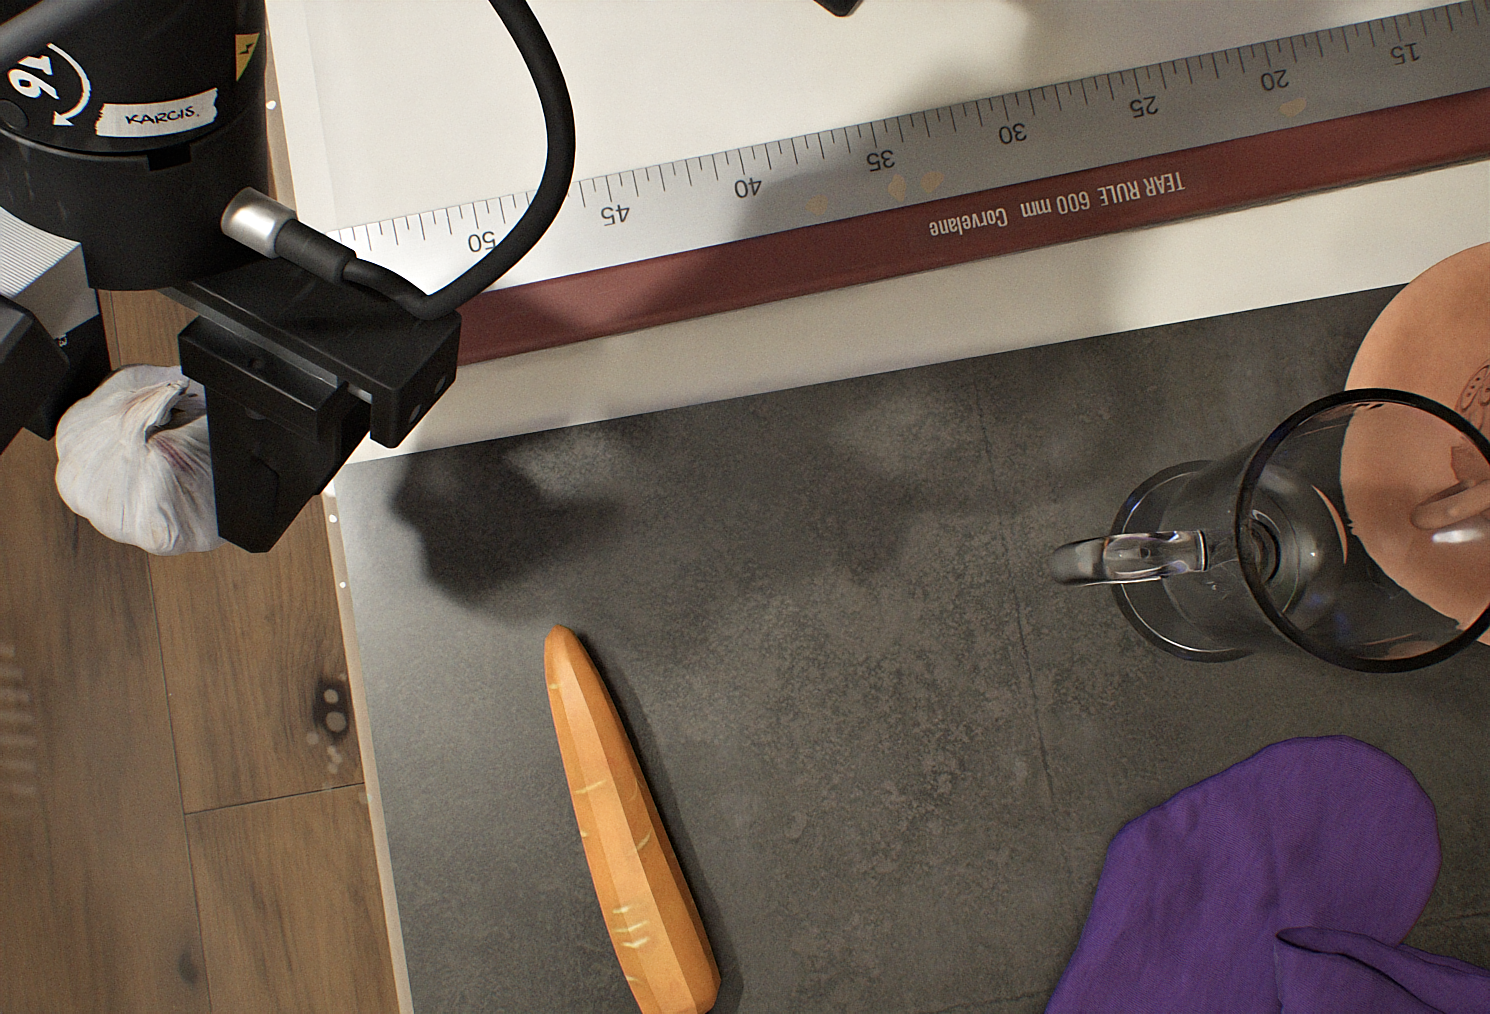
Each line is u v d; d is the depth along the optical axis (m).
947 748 0.546
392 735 0.546
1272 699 0.548
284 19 0.572
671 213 0.564
